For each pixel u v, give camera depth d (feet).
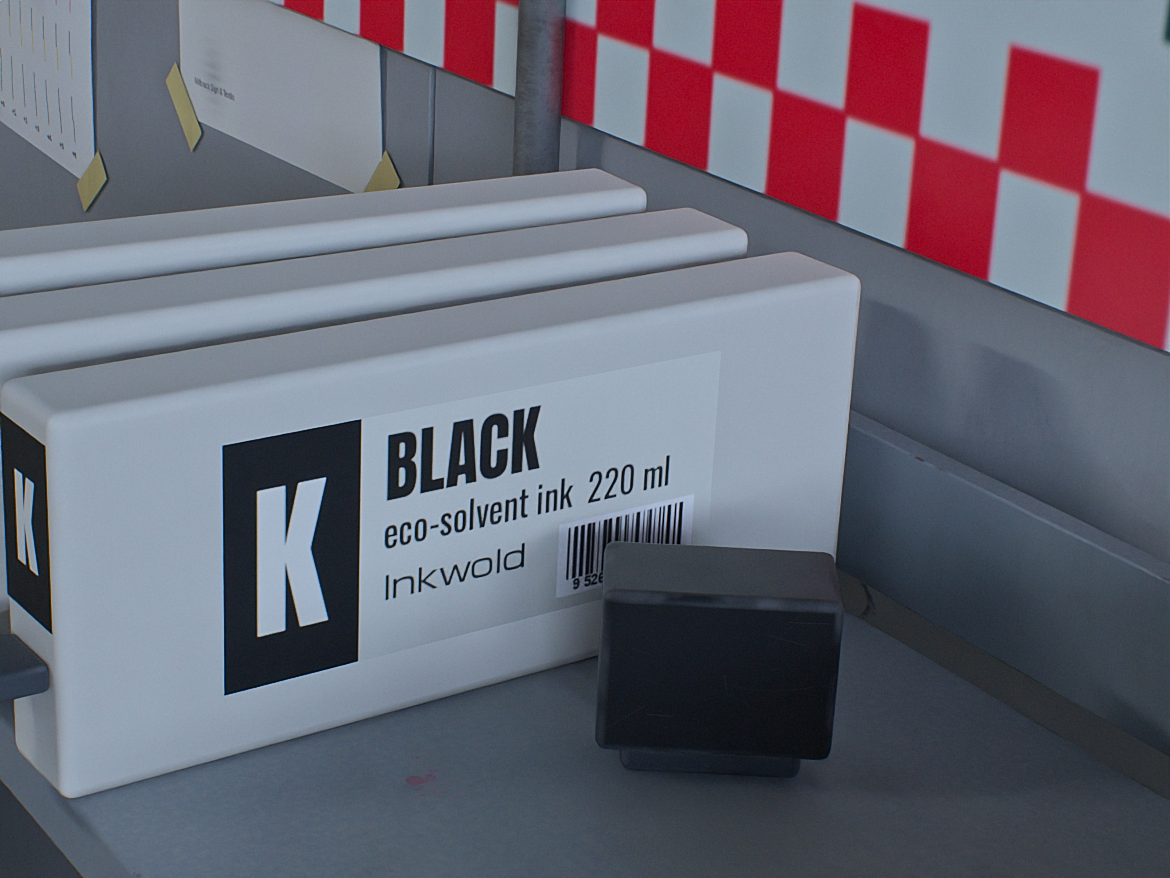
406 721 2.129
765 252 2.738
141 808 1.962
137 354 2.098
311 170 3.666
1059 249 2.278
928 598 2.377
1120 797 2.059
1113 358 2.300
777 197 2.634
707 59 2.701
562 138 3.060
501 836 1.947
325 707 2.086
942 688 2.243
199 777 2.016
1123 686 2.165
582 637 2.242
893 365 2.578
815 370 2.312
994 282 2.362
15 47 4.635
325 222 2.401
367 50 3.437
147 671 1.964
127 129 4.258
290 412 1.966
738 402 2.264
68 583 1.893
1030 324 2.389
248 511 1.971
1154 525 2.290
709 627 1.977
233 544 1.973
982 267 2.373
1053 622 2.230
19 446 1.898
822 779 2.064
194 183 4.051
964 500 2.308
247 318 2.149
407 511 2.070
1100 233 2.230
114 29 4.234
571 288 2.224
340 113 3.546
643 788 2.034
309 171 3.673
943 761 2.106
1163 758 2.330
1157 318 2.187
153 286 2.168
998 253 2.351
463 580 2.132
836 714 2.182
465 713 2.149
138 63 4.169
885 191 2.479
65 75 4.435
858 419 2.453
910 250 2.461
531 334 2.097
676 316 2.185
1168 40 2.122
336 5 3.429
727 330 2.226
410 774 2.038
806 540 2.381
